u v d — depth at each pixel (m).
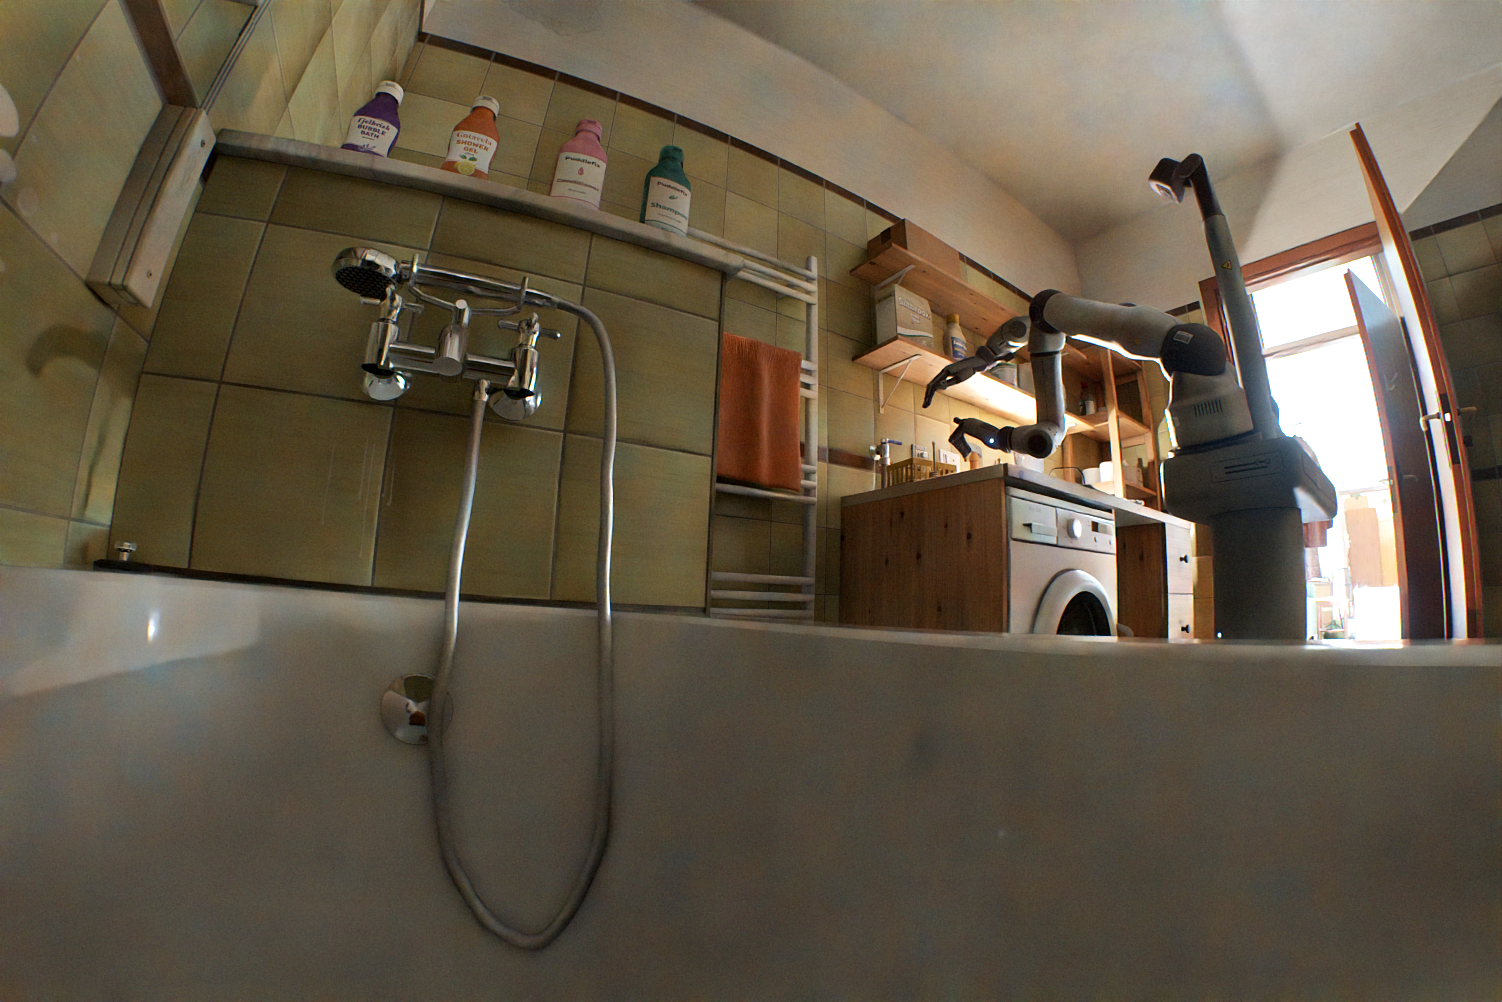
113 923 0.217
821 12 1.695
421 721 0.447
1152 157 2.125
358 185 0.542
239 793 0.346
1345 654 0.145
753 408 1.436
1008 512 1.217
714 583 1.481
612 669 0.531
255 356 0.479
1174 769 0.189
